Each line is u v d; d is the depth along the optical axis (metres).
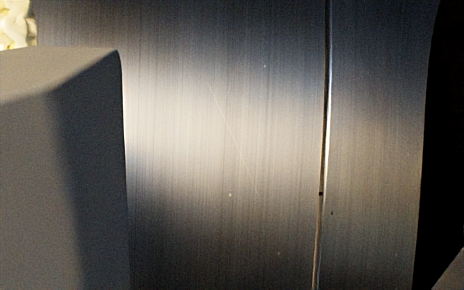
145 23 0.246
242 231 0.308
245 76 0.293
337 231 0.365
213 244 0.294
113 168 0.058
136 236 0.259
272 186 0.320
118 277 0.073
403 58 0.403
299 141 0.331
